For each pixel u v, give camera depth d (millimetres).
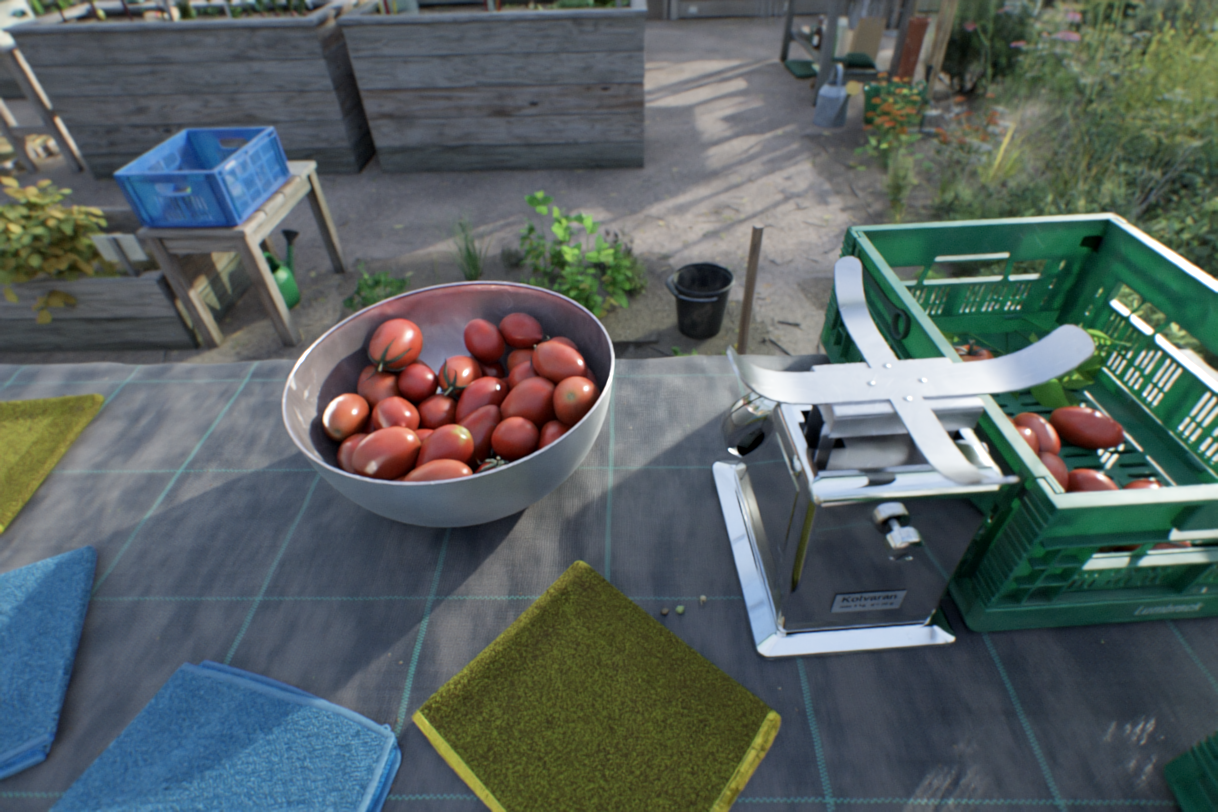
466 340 665
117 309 2060
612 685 465
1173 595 467
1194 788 393
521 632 488
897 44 3772
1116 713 449
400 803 419
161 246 1917
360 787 415
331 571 558
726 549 563
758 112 3961
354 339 652
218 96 3101
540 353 597
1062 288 736
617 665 476
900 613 477
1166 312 615
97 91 3094
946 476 329
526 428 543
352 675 485
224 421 713
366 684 480
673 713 450
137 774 424
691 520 589
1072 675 470
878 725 447
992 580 455
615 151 3254
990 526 456
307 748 434
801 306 2274
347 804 407
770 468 476
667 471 637
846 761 430
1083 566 433
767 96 4214
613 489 621
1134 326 652
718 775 421
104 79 3056
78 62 3007
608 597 517
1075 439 615
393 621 519
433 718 447
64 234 1954
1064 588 451
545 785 416
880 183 3076
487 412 582
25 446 681
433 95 3083
